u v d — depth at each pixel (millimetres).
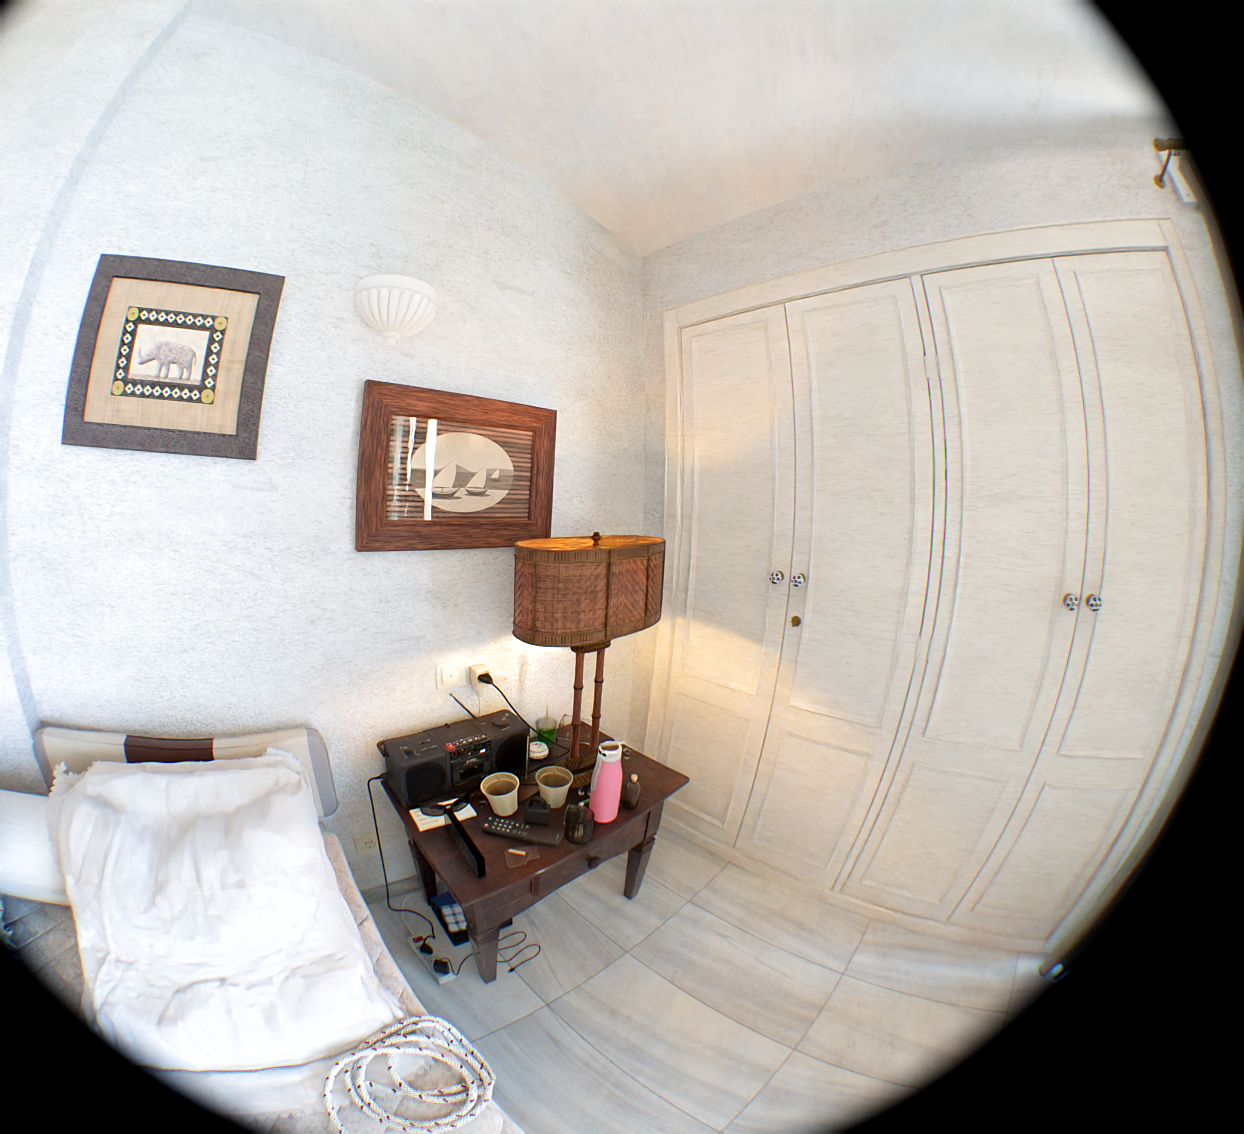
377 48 761
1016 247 515
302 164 799
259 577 785
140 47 357
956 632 675
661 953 670
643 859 918
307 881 376
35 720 342
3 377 343
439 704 1045
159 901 197
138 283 573
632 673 1538
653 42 687
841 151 807
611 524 1459
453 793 827
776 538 1136
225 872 303
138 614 593
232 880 298
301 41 688
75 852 164
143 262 565
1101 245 293
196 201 642
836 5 402
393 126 944
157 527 641
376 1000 247
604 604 916
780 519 1131
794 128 806
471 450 1114
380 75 864
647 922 805
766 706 1085
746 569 1208
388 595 978
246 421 757
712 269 1336
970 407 689
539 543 1057
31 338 411
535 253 1270
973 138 508
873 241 868
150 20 334
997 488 628
